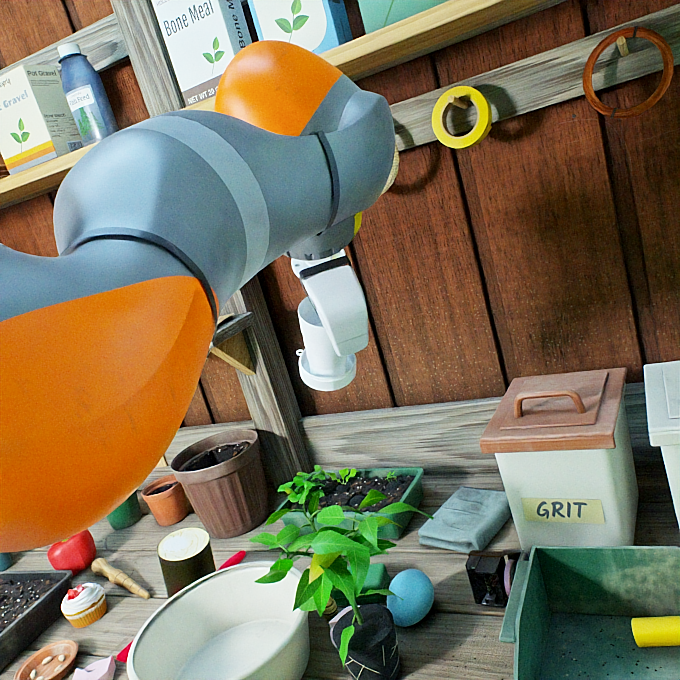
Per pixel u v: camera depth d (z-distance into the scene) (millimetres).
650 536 897
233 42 971
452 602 881
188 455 1296
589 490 832
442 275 1139
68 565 1240
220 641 934
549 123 991
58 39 1295
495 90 963
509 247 1077
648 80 924
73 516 296
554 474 845
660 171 955
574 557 769
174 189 397
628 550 740
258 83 561
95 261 337
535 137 1006
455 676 760
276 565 675
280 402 1274
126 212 375
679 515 801
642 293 1029
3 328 280
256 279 1259
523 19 960
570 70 916
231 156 448
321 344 812
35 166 1121
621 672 699
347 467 1303
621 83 938
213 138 447
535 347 1115
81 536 1259
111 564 1262
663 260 992
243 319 1181
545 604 787
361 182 556
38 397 273
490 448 856
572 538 868
